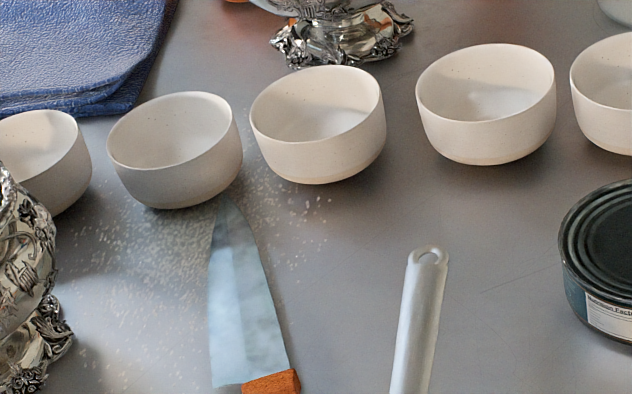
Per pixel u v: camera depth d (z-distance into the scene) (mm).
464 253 559
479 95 640
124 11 813
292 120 656
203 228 622
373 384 506
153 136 665
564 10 715
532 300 524
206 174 609
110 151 626
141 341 561
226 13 812
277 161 608
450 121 576
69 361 562
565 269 497
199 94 651
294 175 609
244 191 640
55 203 637
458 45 710
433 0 761
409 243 574
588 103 565
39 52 807
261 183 642
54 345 566
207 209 634
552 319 512
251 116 619
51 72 772
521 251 552
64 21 828
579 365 488
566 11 713
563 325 508
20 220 524
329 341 533
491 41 705
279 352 522
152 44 783
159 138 667
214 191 620
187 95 654
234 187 645
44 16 836
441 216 585
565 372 487
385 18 727
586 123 578
